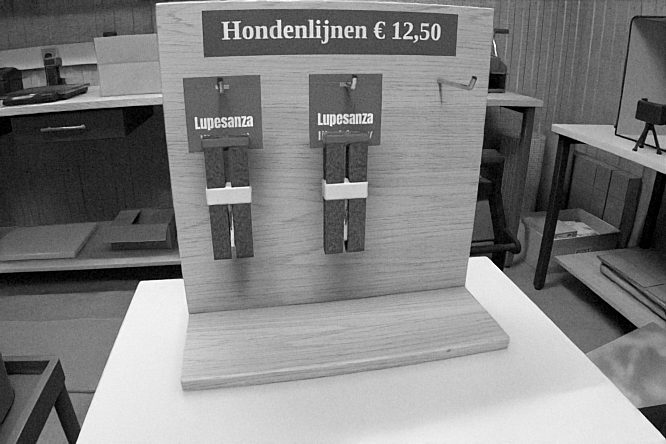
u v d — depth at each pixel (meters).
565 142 1.832
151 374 0.507
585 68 2.633
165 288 0.690
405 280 0.640
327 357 0.517
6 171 2.361
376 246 0.612
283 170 0.551
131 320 0.607
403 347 0.533
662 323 1.524
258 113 0.478
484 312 0.598
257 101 0.474
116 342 0.560
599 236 2.213
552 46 2.600
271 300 0.610
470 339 0.544
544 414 0.445
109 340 1.715
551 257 2.195
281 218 0.572
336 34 0.505
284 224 0.575
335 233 0.526
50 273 2.216
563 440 0.410
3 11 2.070
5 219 2.454
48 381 0.515
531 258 2.311
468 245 0.640
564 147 1.840
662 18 1.395
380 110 0.494
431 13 0.516
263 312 0.602
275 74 0.509
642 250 1.910
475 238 1.058
